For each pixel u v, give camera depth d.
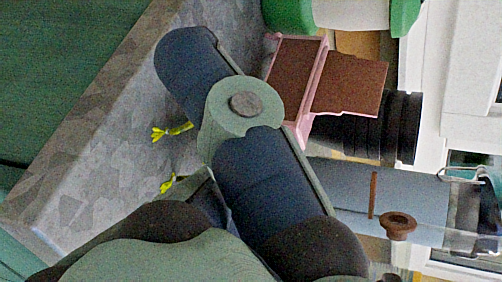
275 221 0.072
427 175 0.507
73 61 0.335
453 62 0.691
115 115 0.281
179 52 0.088
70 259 0.069
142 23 0.331
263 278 0.059
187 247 0.057
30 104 0.313
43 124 0.297
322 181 0.523
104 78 0.299
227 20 0.406
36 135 0.292
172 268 0.054
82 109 0.283
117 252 0.056
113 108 0.280
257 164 0.076
